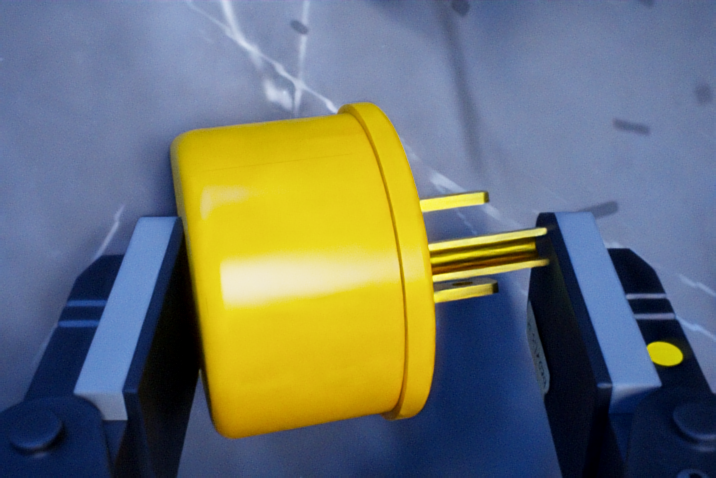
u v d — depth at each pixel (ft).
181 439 0.384
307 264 0.331
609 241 0.551
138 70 0.484
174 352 0.373
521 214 0.538
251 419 0.351
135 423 0.320
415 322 0.339
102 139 0.482
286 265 0.329
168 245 0.386
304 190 0.340
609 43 0.543
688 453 0.281
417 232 0.337
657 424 0.292
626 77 0.547
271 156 0.349
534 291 0.427
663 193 0.557
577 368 0.342
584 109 0.542
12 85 0.470
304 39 0.502
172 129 0.490
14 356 0.479
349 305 0.335
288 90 0.502
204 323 0.329
